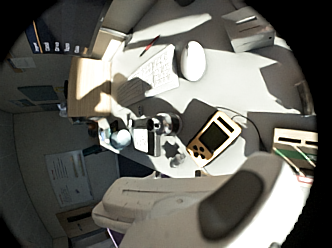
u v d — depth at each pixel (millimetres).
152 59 299
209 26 149
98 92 651
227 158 184
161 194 117
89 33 279
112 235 376
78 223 2045
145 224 52
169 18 224
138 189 128
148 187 131
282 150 89
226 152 185
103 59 670
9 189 840
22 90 642
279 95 92
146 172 1795
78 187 2234
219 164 199
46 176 1749
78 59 524
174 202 89
